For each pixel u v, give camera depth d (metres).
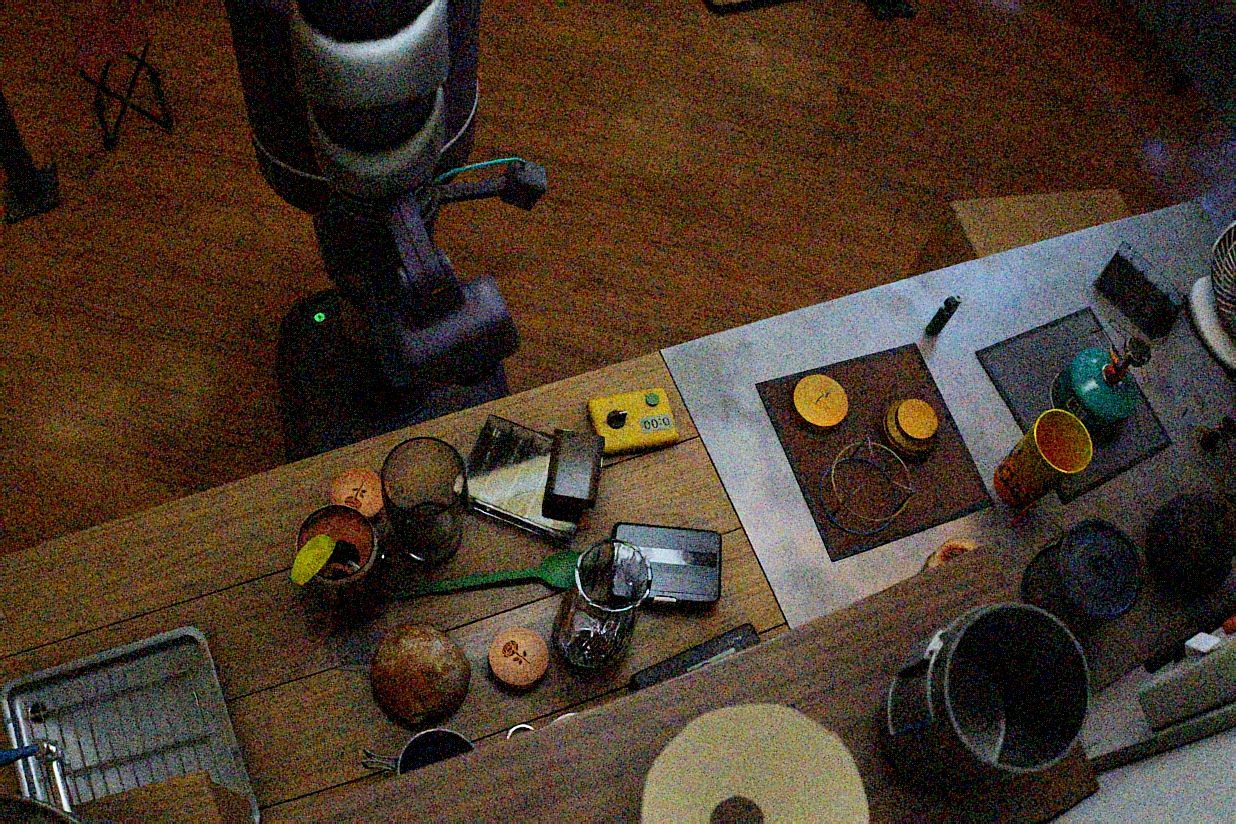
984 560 0.583
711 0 2.736
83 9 2.491
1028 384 1.267
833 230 2.430
